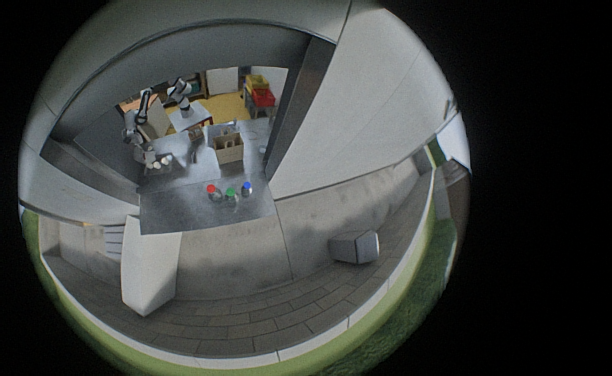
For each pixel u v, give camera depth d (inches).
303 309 29.31
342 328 12.55
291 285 52.67
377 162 50.43
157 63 7.75
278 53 10.01
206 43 7.44
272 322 26.82
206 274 56.91
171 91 34.90
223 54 9.55
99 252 49.56
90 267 40.18
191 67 10.31
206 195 35.11
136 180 35.53
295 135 17.94
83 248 45.13
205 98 110.09
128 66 5.97
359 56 4.95
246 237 65.85
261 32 6.83
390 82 6.07
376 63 4.67
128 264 30.37
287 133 20.10
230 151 34.00
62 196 10.26
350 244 45.13
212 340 19.00
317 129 17.24
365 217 69.94
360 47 3.88
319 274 53.01
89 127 13.66
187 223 31.95
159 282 38.77
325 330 13.94
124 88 8.56
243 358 10.76
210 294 52.19
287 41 7.95
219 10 2.75
